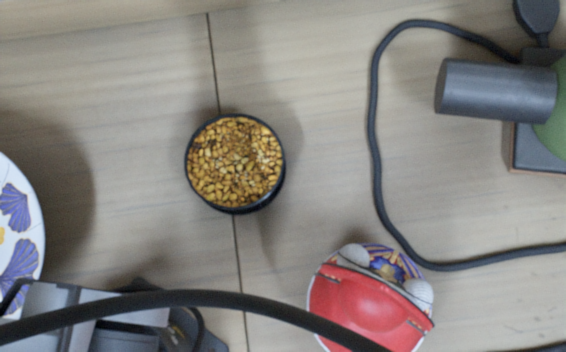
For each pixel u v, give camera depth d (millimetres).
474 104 498
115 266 535
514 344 506
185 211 542
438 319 513
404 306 375
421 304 421
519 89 493
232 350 515
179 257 534
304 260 528
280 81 564
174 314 519
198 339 446
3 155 509
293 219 536
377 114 553
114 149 558
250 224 537
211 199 518
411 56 563
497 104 496
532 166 522
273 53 570
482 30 565
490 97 494
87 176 553
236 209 518
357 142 548
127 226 542
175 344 454
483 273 519
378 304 388
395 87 558
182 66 572
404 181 539
